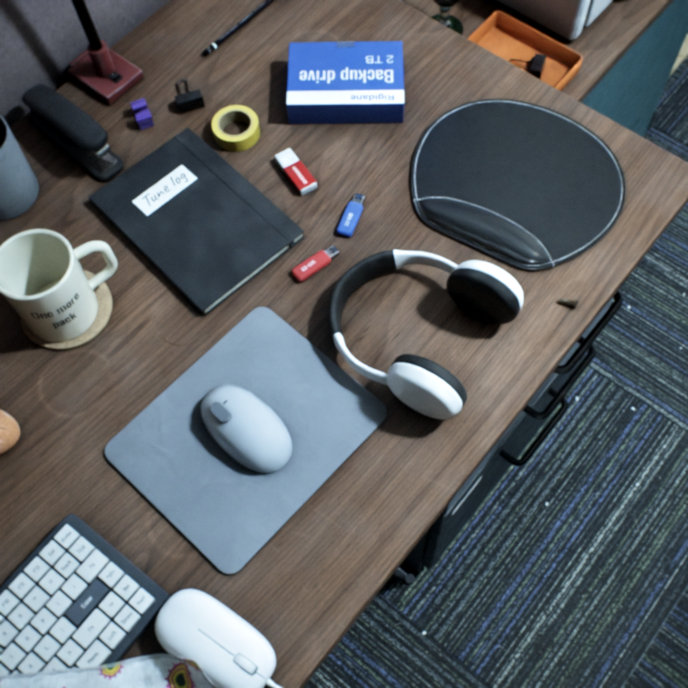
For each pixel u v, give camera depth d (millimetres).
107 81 1079
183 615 767
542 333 926
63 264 925
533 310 939
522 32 1265
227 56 1113
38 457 873
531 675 1468
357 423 880
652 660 1475
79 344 925
